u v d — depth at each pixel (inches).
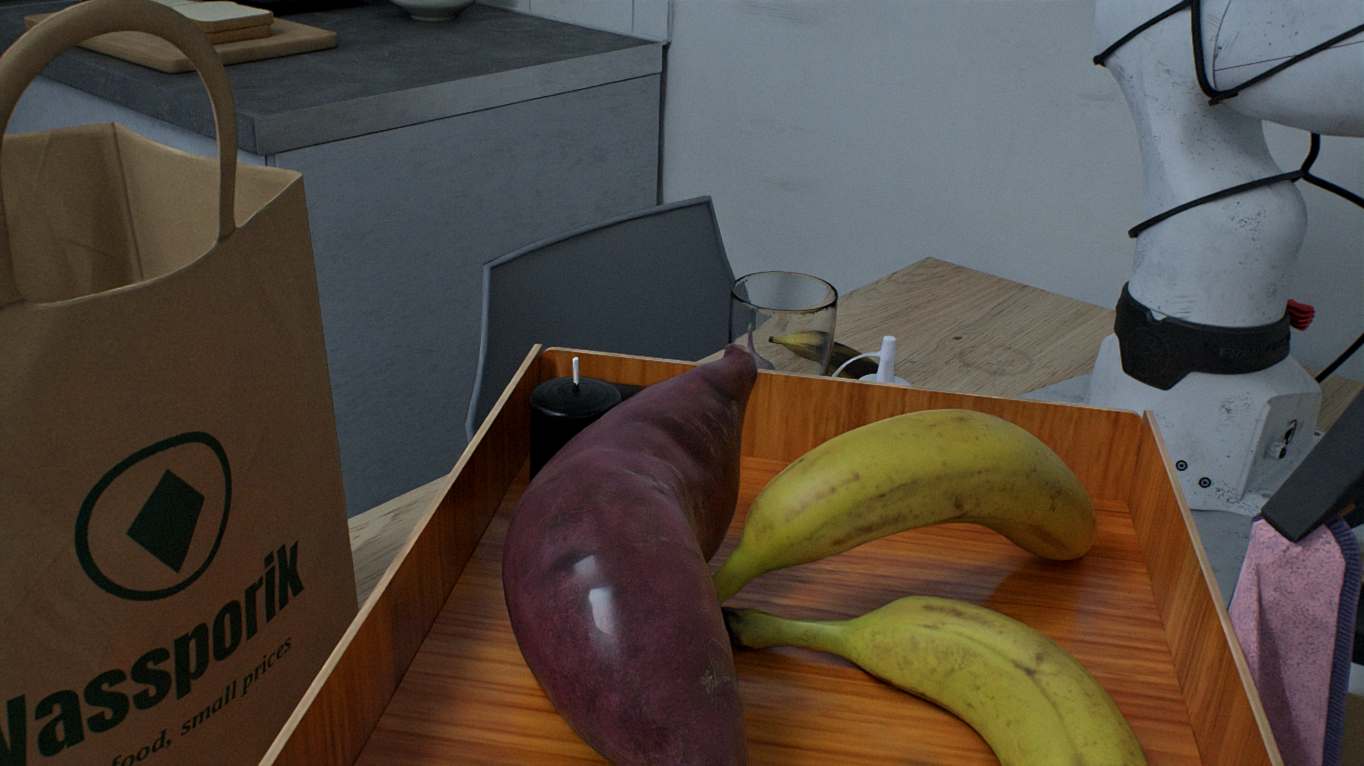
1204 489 37.58
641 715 13.80
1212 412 36.90
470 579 18.23
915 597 16.46
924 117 58.30
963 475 16.22
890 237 61.53
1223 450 37.16
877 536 16.21
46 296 25.80
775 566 16.36
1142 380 37.51
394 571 15.56
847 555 19.21
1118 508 20.79
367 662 14.92
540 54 62.54
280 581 23.60
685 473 16.48
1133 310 37.40
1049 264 56.48
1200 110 35.04
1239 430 36.88
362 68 58.42
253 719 24.04
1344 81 31.11
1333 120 32.07
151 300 18.43
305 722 13.28
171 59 55.75
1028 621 17.92
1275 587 14.77
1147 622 18.02
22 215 25.01
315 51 61.19
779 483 16.21
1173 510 18.09
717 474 17.11
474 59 60.98
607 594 14.14
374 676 15.21
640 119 66.89
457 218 59.53
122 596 20.09
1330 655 14.97
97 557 19.56
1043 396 44.27
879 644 16.13
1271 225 34.78
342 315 56.27
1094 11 36.77
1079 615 18.10
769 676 16.59
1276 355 36.81
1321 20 31.09
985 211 57.74
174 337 19.00
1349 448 14.04
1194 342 36.16
